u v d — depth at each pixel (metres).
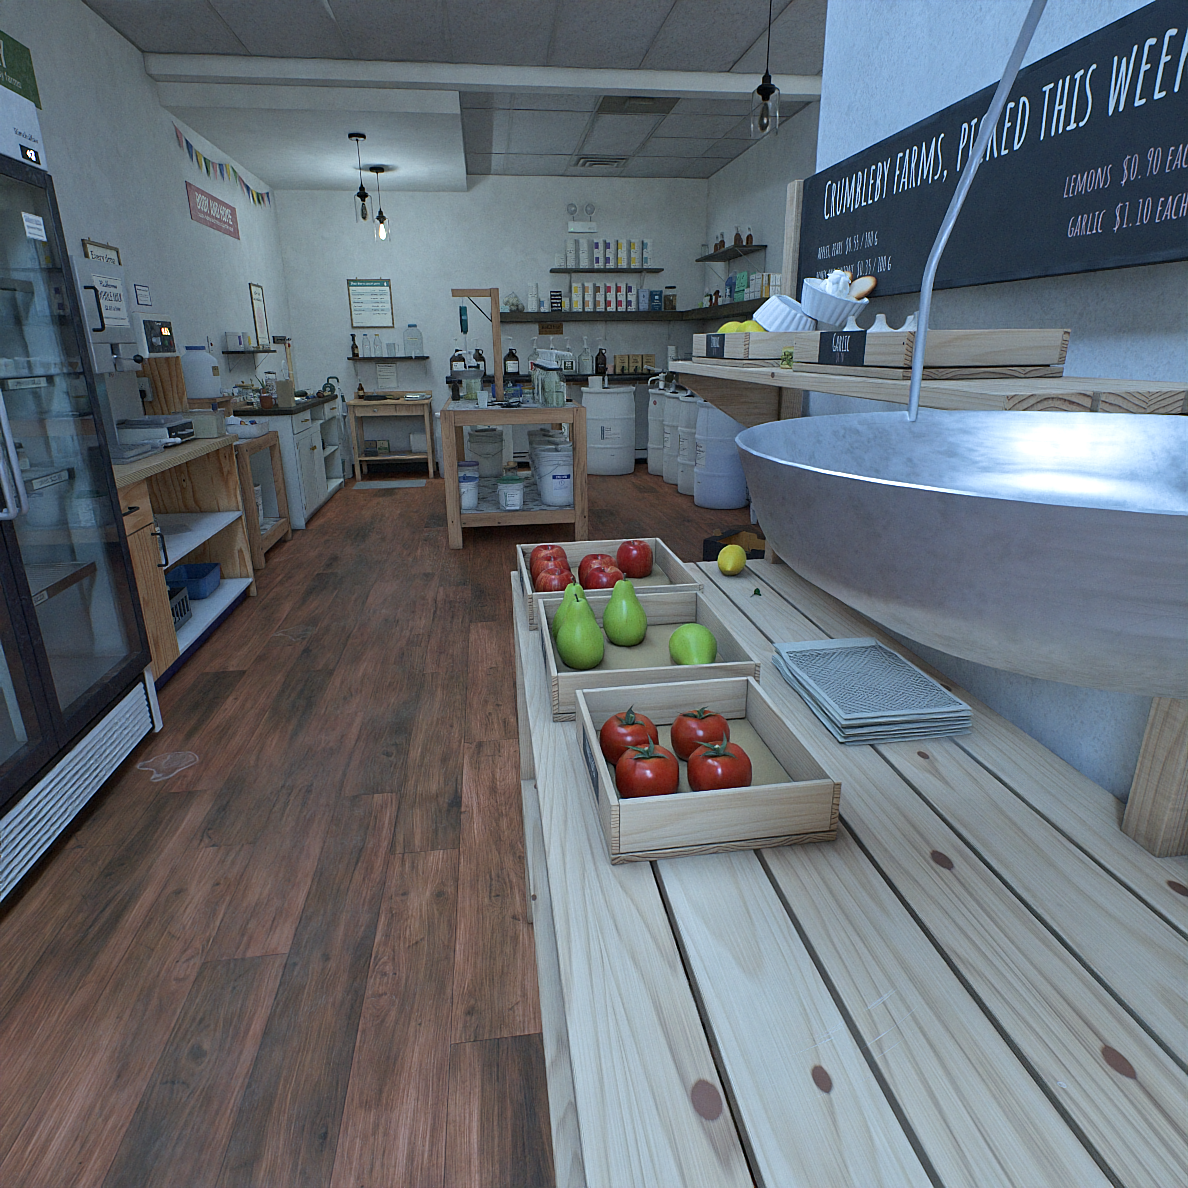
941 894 0.654
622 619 1.140
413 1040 1.528
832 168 1.282
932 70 1.069
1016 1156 0.444
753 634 1.238
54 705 2.062
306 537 5.559
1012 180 0.855
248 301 6.412
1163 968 0.575
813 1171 0.437
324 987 1.657
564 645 1.063
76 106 3.778
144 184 4.509
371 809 2.291
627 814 0.680
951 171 0.963
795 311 1.150
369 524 5.940
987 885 0.664
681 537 5.433
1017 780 0.821
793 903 0.645
